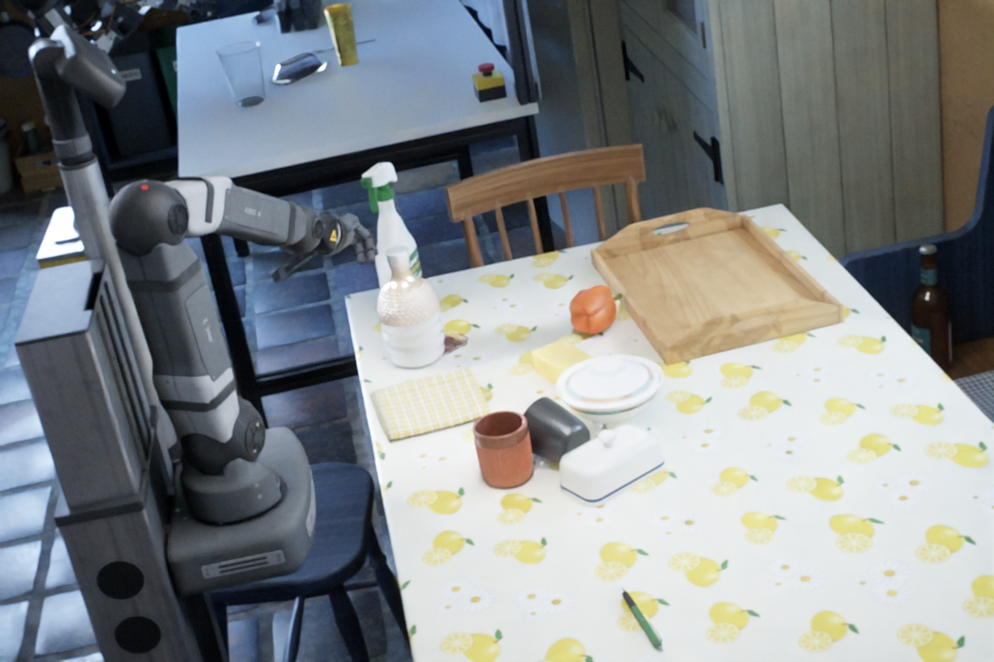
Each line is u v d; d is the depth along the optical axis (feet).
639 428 7.159
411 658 10.198
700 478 7.015
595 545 6.672
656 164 12.830
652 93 12.397
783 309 8.025
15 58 19.022
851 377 7.618
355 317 9.150
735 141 10.558
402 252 8.225
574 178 10.011
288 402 13.738
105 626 6.856
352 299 9.388
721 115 10.462
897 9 10.352
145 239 6.328
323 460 12.719
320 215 7.688
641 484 7.046
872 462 6.915
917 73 10.567
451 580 6.605
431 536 6.932
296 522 6.968
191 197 6.535
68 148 6.873
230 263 16.888
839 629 5.920
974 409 7.177
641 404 7.356
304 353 14.581
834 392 7.513
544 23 13.891
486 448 7.081
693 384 7.800
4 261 18.030
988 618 5.842
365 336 8.895
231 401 6.819
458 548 6.814
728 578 6.315
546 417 7.231
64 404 6.432
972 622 5.837
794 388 7.607
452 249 16.275
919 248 9.498
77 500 6.628
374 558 9.896
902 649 5.760
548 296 8.993
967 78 10.186
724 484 6.941
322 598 10.980
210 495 6.901
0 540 12.374
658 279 8.908
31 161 19.910
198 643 7.269
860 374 7.631
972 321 9.778
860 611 5.997
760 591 6.207
